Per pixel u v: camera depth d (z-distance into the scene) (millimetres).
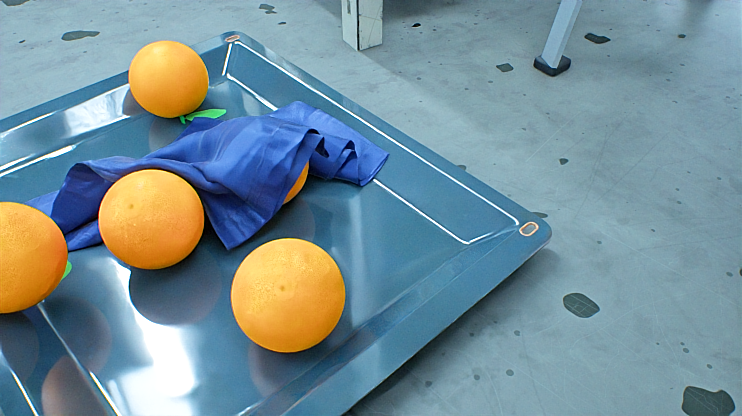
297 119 618
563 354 431
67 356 429
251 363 426
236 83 688
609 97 664
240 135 491
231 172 480
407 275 483
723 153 592
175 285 477
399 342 410
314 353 432
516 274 484
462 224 513
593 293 470
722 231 516
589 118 636
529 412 399
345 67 714
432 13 811
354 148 571
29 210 424
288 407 379
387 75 700
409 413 400
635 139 609
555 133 618
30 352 418
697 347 434
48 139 602
